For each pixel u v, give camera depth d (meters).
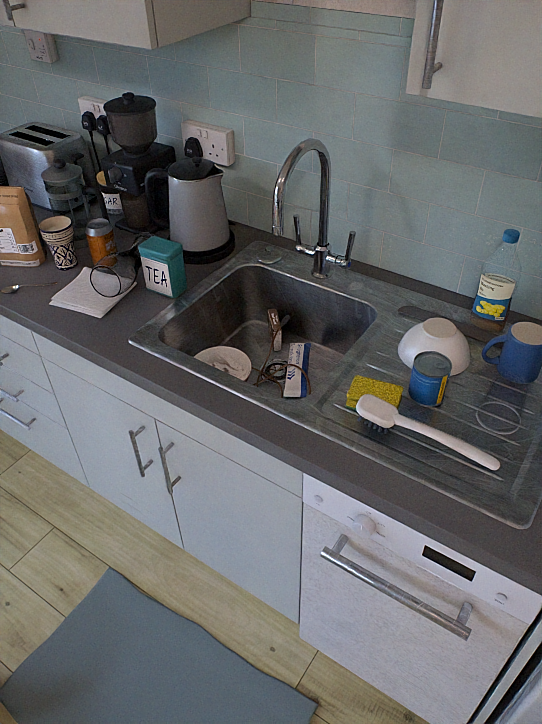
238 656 1.632
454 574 0.995
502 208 1.190
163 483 1.529
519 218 1.182
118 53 1.538
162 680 1.594
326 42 1.202
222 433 1.204
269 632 1.691
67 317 1.335
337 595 1.299
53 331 1.298
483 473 0.987
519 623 0.976
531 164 1.110
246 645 1.665
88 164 1.688
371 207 1.367
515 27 0.730
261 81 1.342
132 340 1.261
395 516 0.955
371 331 1.266
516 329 1.117
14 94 1.886
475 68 0.783
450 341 1.152
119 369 1.217
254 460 1.193
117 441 1.545
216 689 1.574
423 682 1.303
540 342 1.087
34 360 1.556
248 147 1.471
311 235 1.517
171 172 1.386
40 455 2.005
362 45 1.164
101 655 1.647
